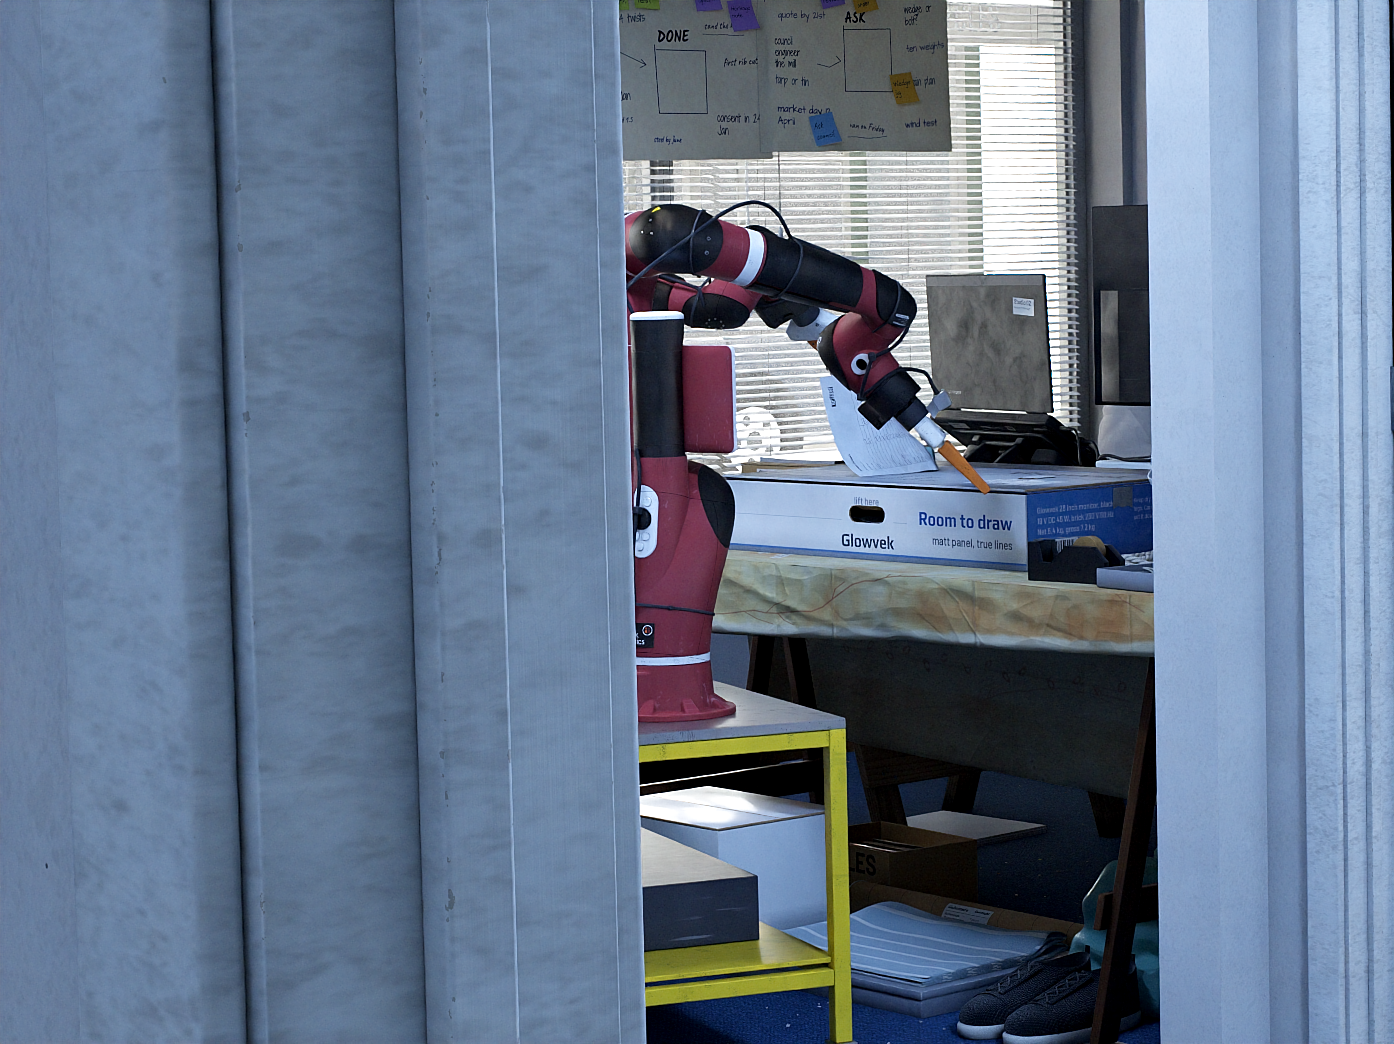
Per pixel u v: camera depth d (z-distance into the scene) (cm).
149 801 76.9
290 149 75.5
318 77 75.9
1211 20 467.8
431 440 76.9
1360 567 469.6
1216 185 469.9
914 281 879.2
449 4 76.6
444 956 77.9
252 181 75.0
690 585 506.4
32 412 83.1
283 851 76.2
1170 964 485.3
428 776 77.9
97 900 79.2
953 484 566.1
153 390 75.5
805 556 589.2
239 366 75.2
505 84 79.1
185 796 75.6
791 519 593.3
